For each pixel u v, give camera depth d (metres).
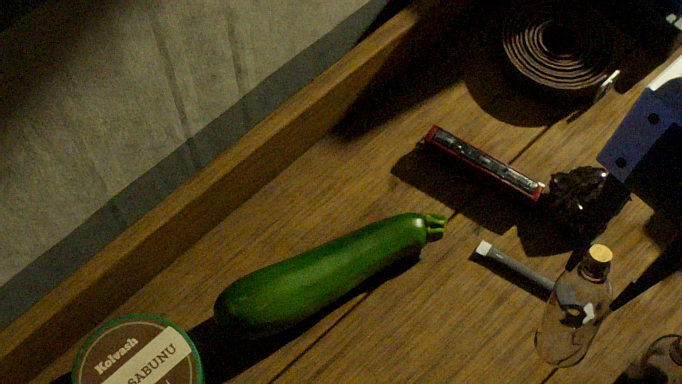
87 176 0.603
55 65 0.497
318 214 0.742
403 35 0.747
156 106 0.607
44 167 0.558
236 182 0.706
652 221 0.741
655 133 0.443
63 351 0.682
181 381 0.635
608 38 0.793
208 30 0.588
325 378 0.681
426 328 0.699
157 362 0.642
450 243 0.731
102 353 0.644
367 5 0.734
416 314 0.704
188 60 0.596
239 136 0.731
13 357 0.627
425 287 0.714
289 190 0.752
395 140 0.774
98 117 0.564
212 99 0.656
